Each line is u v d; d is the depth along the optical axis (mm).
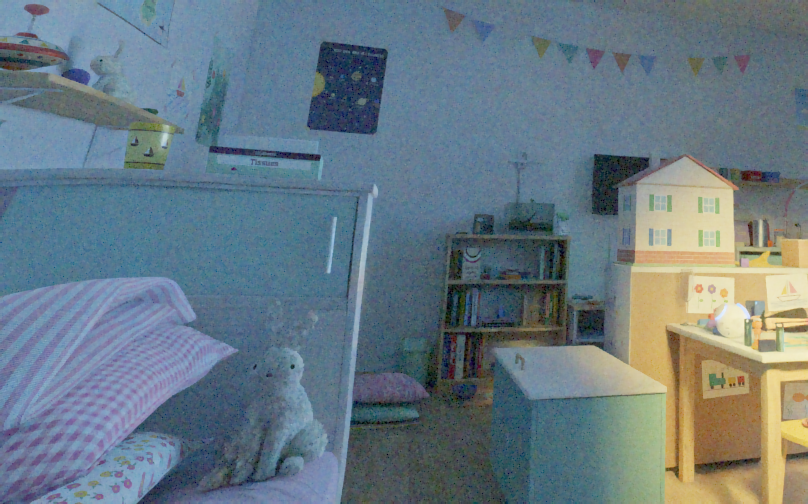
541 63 4657
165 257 1030
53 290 713
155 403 747
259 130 3946
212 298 1035
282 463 926
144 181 1042
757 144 5094
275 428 906
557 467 1824
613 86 4802
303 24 4181
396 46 4346
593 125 4676
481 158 4355
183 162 3008
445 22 4496
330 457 982
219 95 3472
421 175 4203
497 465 2293
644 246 2664
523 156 4414
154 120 2073
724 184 2854
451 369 3715
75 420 676
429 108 4321
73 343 679
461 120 4371
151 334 834
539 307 4174
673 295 2629
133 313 817
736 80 5172
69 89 1613
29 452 658
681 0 4779
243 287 1057
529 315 4189
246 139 1171
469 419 3143
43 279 986
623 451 1895
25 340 667
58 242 998
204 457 988
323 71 4153
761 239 4427
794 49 5432
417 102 4304
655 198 2730
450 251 3854
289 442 926
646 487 1891
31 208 1000
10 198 1011
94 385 713
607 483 1858
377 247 4015
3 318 676
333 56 4196
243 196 1089
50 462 654
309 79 4115
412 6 4447
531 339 4157
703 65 5104
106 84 1958
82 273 997
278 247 1089
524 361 2180
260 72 4026
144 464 807
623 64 4852
